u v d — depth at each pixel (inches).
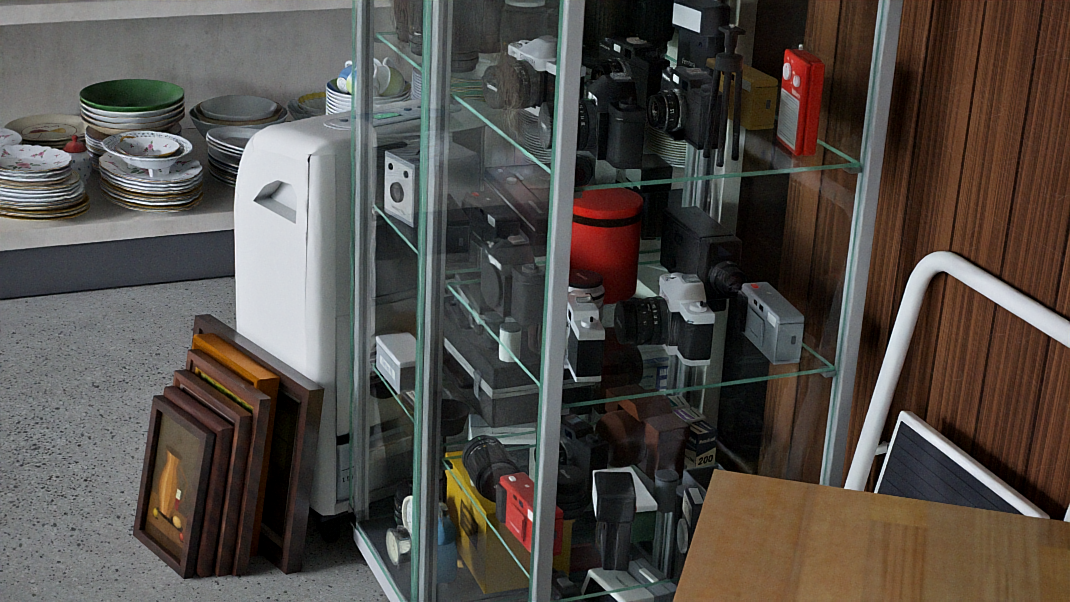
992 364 79.13
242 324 116.93
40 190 153.41
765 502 50.26
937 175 81.61
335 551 116.48
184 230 158.46
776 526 48.97
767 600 45.28
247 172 111.94
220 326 118.23
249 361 113.68
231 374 112.69
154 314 152.49
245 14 181.14
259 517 114.55
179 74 180.81
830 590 45.88
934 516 49.92
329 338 110.32
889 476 82.87
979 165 78.47
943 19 79.82
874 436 84.62
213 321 118.98
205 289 158.44
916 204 83.48
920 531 49.06
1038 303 74.90
